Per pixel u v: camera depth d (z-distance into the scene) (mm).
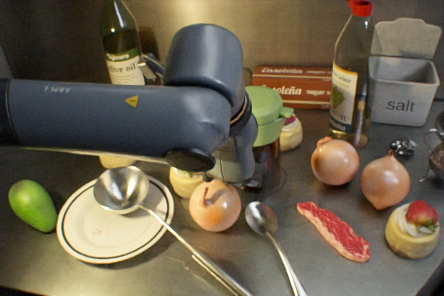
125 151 351
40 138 351
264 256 597
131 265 603
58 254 628
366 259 569
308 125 834
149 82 1008
